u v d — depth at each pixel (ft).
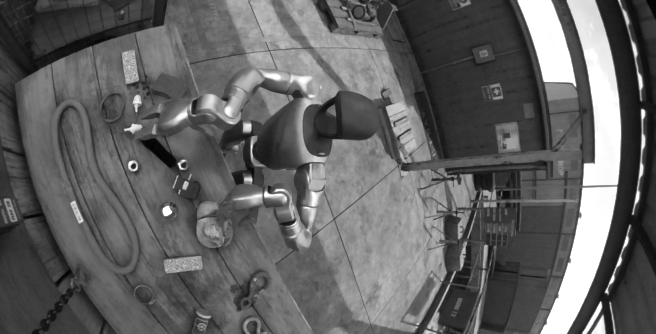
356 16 7.582
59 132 1.153
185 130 1.953
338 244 7.319
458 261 13.971
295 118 1.962
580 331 2.970
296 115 1.959
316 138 1.929
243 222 1.860
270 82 1.789
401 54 11.185
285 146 2.035
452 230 14.018
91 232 1.343
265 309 2.432
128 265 1.531
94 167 1.364
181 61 1.877
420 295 11.870
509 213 12.679
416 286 11.373
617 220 1.953
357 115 1.437
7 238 0.494
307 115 1.933
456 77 11.158
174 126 1.330
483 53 8.801
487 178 20.779
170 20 3.992
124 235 1.572
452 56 10.647
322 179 2.076
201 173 2.058
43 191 1.060
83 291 1.304
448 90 12.009
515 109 9.020
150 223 1.736
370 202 8.427
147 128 1.360
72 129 1.241
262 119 5.701
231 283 2.201
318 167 2.021
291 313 2.655
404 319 10.674
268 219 5.767
